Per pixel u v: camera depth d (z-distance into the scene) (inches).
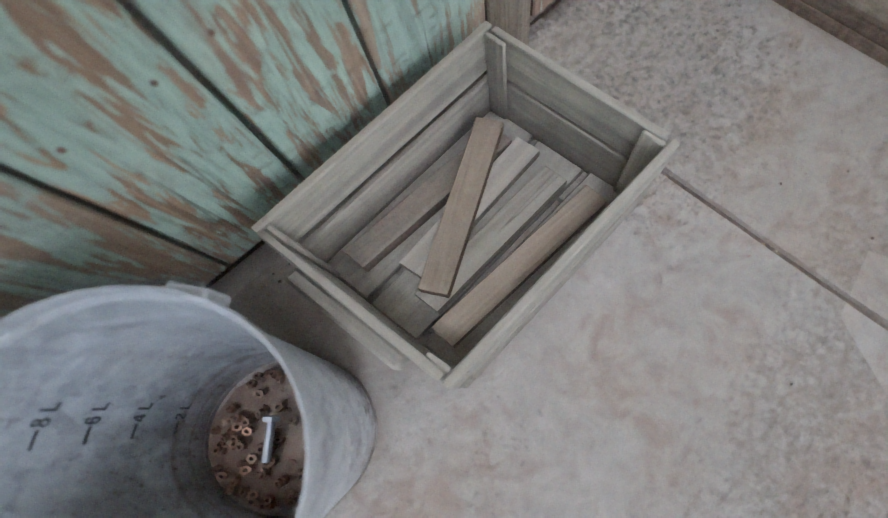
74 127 12.30
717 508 19.68
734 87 25.06
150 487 17.43
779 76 25.16
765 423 20.53
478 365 17.31
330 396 14.68
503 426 20.75
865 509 19.56
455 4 19.07
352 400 17.48
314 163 19.92
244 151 16.74
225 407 20.21
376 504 20.02
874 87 24.83
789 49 25.59
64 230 14.17
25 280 14.49
